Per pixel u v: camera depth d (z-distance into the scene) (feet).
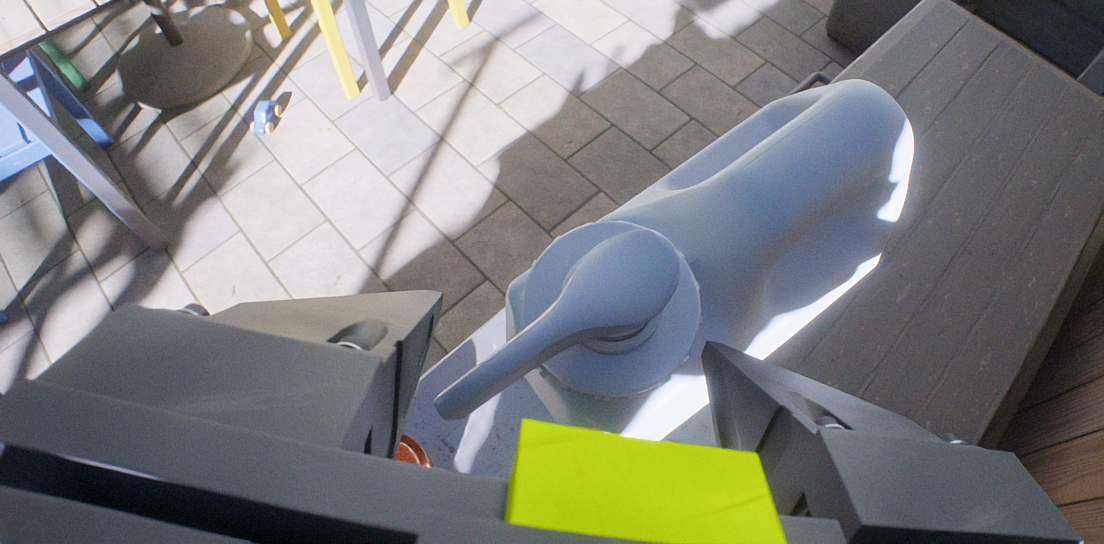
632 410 0.599
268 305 0.349
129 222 4.601
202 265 5.019
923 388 2.702
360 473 0.221
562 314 0.436
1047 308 2.946
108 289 4.866
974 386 2.712
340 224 5.270
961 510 0.273
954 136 3.503
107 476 0.195
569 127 5.890
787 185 0.554
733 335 0.624
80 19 3.405
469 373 0.435
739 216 0.565
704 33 6.664
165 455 0.203
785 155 0.564
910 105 3.610
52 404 0.208
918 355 2.784
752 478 0.216
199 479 0.199
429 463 1.444
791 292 0.691
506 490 0.230
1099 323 3.373
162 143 5.676
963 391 2.698
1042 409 3.274
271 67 6.213
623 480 0.203
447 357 1.756
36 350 4.555
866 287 2.968
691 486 0.207
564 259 0.540
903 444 0.313
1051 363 3.616
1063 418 2.968
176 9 6.709
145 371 0.241
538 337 0.433
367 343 0.349
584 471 0.203
